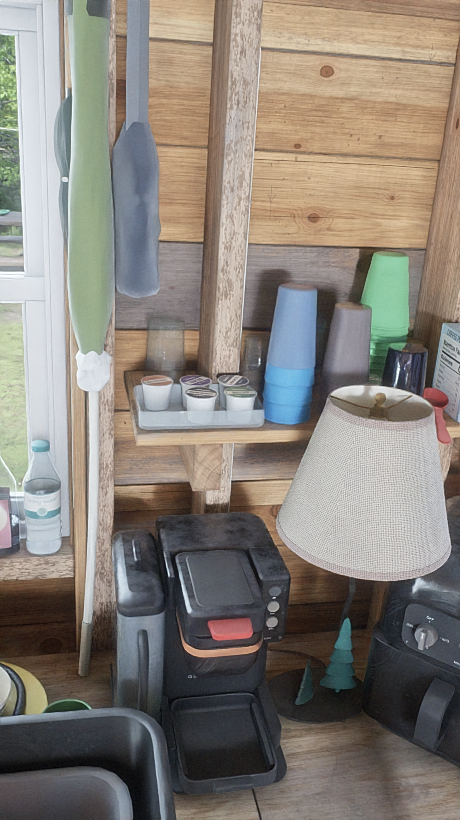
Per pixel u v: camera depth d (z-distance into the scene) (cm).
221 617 100.5
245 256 116.1
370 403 108.7
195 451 112.5
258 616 101.6
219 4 111.4
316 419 117.7
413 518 96.2
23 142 114.0
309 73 121.8
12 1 102.8
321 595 162.8
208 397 110.3
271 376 113.9
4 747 98.1
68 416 123.1
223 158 110.4
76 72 89.9
